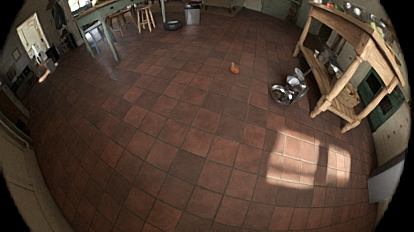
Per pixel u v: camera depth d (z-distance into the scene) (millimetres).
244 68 1155
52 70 1351
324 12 572
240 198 550
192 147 717
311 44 2092
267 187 574
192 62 1180
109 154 652
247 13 2916
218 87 991
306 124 808
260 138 751
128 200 510
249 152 700
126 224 422
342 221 269
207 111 860
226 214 501
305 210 446
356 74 1147
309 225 371
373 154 499
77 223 313
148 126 783
